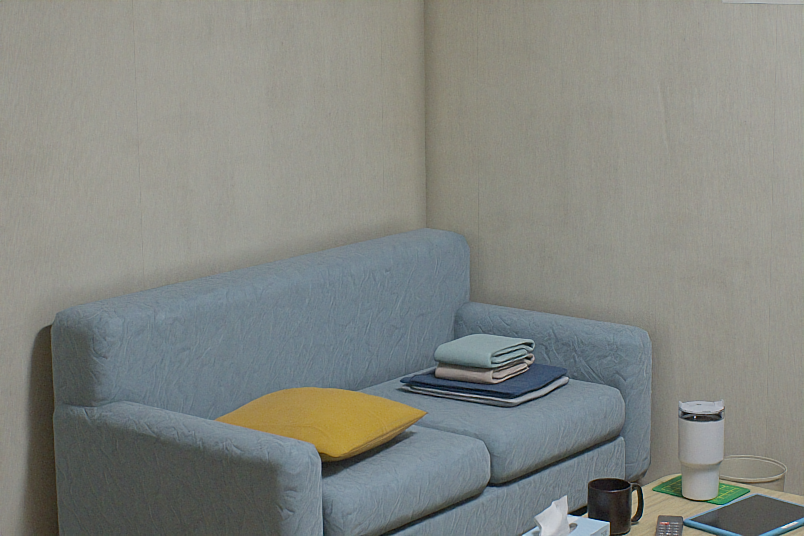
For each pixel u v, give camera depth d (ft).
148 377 13.554
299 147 15.703
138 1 14.070
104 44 13.848
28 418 13.668
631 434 15.487
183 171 14.649
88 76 13.759
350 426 13.078
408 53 16.726
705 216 15.265
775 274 14.930
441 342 16.350
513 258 16.619
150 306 13.629
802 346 14.875
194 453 12.573
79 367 13.324
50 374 13.790
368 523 12.706
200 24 14.617
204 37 14.667
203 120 14.762
